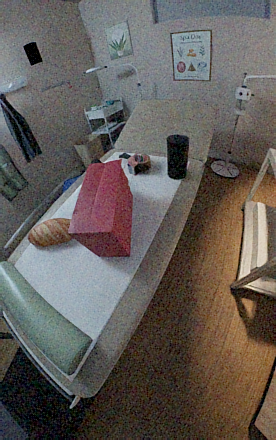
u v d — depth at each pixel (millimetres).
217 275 1003
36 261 538
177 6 631
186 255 1150
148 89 1542
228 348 680
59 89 1269
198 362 670
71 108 1538
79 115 1693
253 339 666
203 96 1327
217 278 990
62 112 1460
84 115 1762
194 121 856
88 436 390
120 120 2138
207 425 384
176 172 656
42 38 756
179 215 571
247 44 660
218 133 1605
